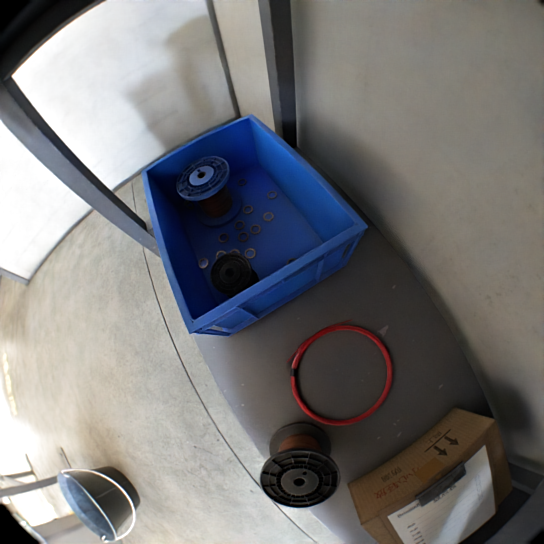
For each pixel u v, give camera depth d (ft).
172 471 1.423
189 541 0.944
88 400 1.694
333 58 0.938
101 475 1.044
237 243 1.570
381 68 0.747
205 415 1.691
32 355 1.887
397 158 1.110
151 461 1.454
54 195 2.011
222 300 1.424
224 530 1.095
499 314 0.857
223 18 1.348
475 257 0.920
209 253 1.558
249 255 1.528
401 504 0.519
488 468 0.475
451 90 0.530
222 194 1.448
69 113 1.345
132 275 2.279
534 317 0.597
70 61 0.790
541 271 0.513
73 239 2.646
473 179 0.715
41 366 1.825
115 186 2.811
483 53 0.274
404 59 0.600
